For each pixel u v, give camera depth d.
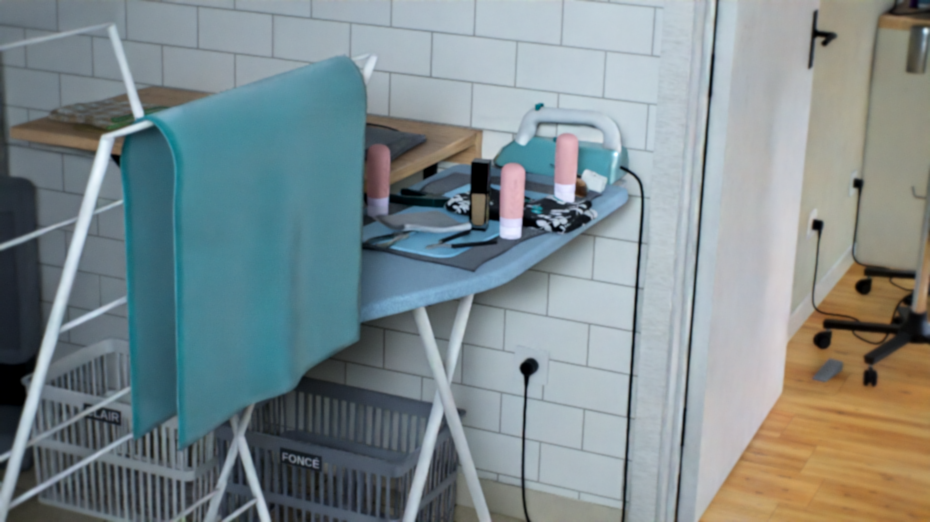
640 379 3.614
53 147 4.130
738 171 3.698
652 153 3.479
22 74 4.112
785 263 4.402
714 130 3.543
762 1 3.674
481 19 3.562
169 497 3.827
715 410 3.840
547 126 3.562
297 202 2.061
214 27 3.846
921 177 5.732
